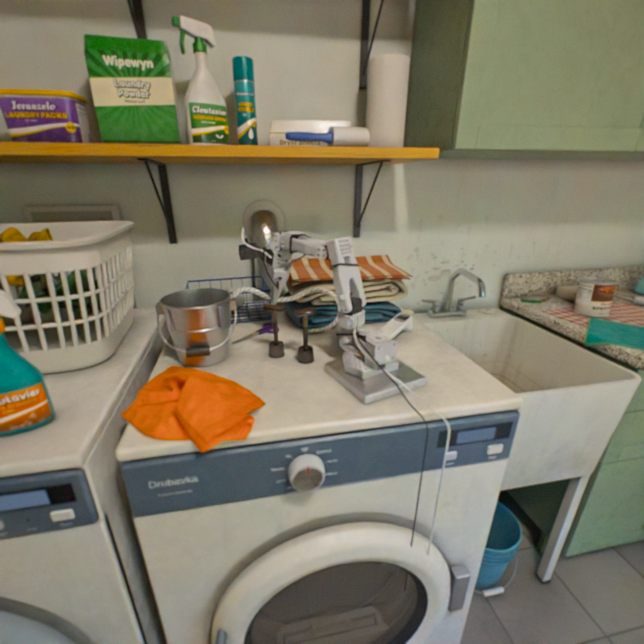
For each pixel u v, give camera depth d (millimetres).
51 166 1016
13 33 898
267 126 1082
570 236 1430
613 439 1062
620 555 1366
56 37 916
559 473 1021
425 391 655
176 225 1136
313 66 1047
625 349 998
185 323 693
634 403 1019
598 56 891
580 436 966
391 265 1035
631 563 1335
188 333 704
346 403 620
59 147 760
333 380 693
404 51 1077
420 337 886
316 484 571
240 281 1243
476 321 1347
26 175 1013
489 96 877
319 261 1053
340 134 890
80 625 631
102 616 633
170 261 1174
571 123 942
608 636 1122
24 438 538
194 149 809
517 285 1442
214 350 741
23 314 962
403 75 948
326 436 578
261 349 826
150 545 593
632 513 1248
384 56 926
